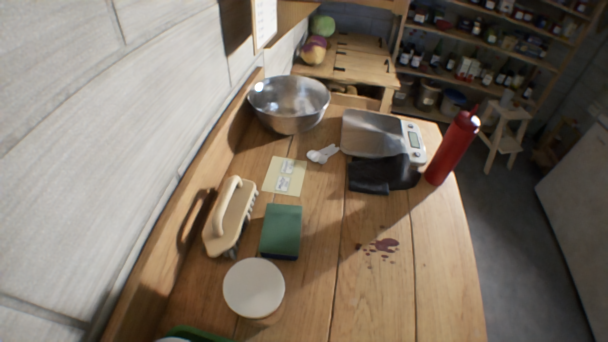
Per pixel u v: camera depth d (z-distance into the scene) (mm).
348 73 1163
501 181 1682
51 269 159
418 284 367
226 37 447
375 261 398
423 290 359
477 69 1771
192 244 410
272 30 551
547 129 1993
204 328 316
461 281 364
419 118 2202
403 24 1537
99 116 204
